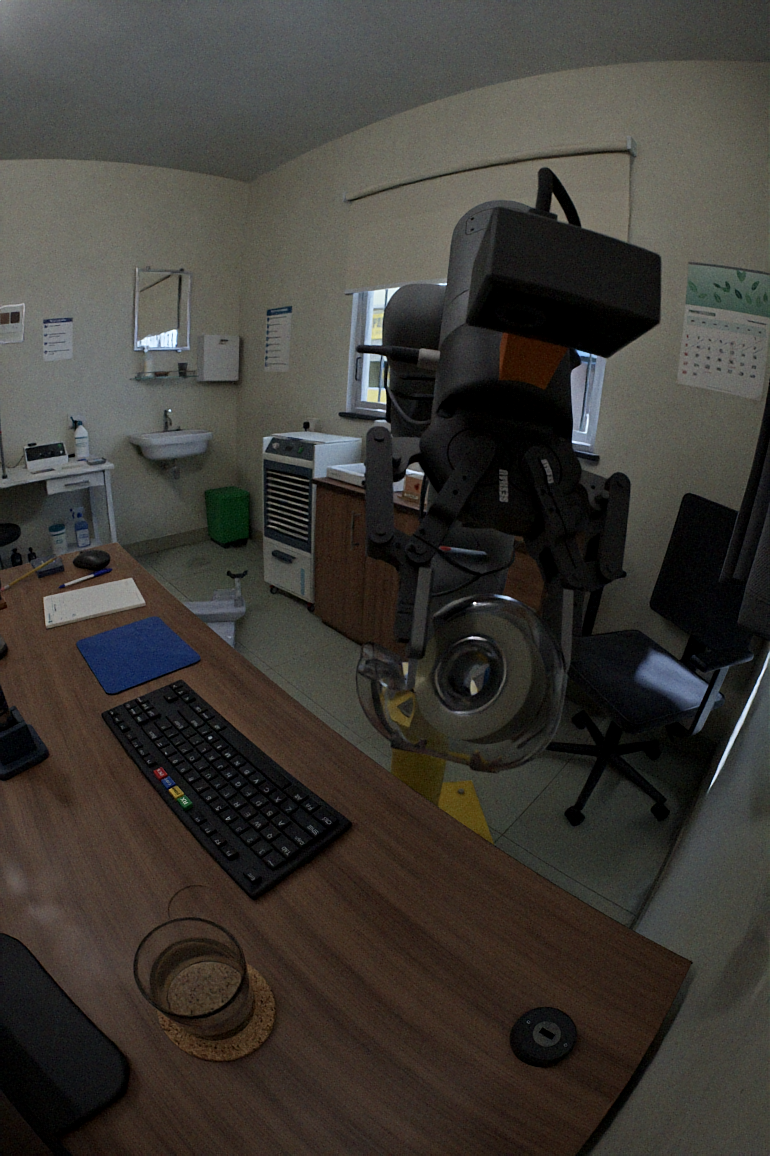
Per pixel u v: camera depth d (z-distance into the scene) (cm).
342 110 169.4
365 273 215.9
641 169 117.7
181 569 296.6
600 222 134.9
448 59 120.4
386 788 54.5
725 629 125.6
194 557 317.1
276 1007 29.5
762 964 20.3
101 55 87.8
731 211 103.7
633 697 121.8
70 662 70.1
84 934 31.4
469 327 22.5
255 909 38.1
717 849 59.6
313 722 64.5
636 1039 26.0
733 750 101.3
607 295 14.0
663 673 134.0
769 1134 6.5
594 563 22.0
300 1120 20.4
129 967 29.8
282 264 259.6
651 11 63.2
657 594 154.0
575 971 33.2
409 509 177.1
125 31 77.7
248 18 87.8
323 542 221.5
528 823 136.4
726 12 49.9
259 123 178.1
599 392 162.6
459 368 22.1
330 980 32.4
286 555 248.8
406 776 104.0
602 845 127.5
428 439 22.5
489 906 40.3
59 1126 13.6
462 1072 25.1
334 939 36.2
